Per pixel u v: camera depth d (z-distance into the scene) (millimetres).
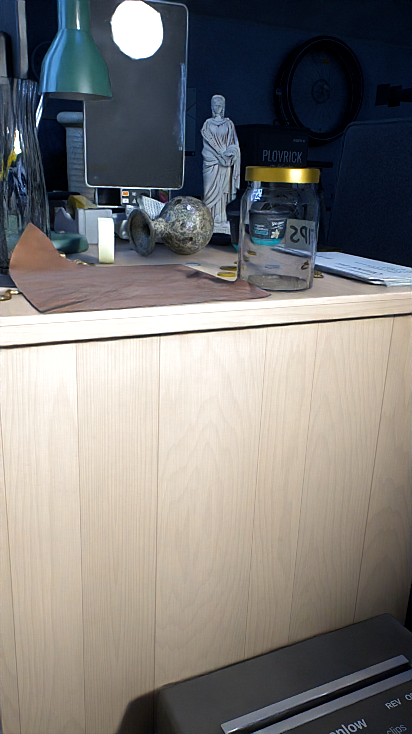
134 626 675
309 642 734
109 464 603
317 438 712
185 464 642
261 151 3857
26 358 537
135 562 651
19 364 536
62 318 530
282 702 648
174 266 804
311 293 663
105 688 683
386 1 4272
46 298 577
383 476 779
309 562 766
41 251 705
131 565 650
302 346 664
